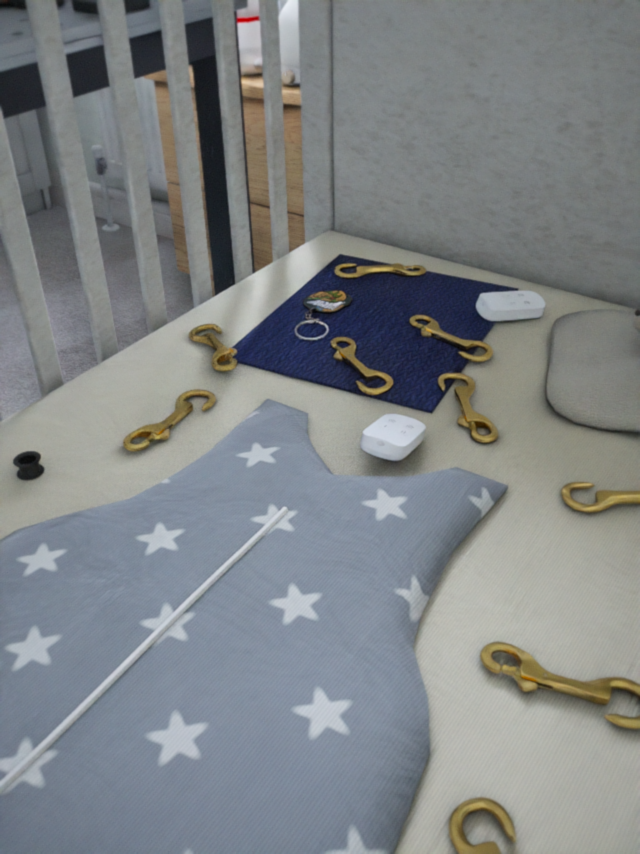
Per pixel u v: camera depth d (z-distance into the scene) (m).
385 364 0.705
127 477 0.594
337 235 0.936
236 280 0.904
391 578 0.487
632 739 0.420
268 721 0.407
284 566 0.488
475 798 0.390
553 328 0.738
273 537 0.508
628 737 0.421
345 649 0.443
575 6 0.719
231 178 0.837
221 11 0.751
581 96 0.752
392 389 0.674
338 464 0.602
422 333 0.735
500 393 0.672
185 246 1.750
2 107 0.824
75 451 0.621
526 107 0.786
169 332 0.763
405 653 0.452
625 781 0.401
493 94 0.798
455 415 0.648
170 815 0.369
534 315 0.765
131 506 0.540
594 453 0.607
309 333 0.749
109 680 0.423
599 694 0.434
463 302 0.792
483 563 0.520
